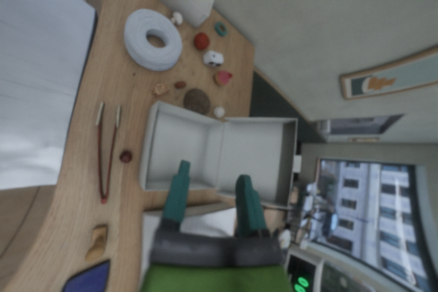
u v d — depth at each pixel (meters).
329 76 0.889
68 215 0.258
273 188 0.376
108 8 0.294
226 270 0.071
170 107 0.358
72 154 0.262
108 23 0.295
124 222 0.339
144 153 0.336
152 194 0.400
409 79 0.756
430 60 0.644
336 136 2.534
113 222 0.319
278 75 1.026
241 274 0.071
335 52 0.667
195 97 0.483
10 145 0.267
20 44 0.276
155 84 0.397
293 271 0.329
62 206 0.252
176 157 0.452
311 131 2.454
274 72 0.998
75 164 0.266
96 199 0.294
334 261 2.648
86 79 0.273
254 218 0.121
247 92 0.707
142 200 0.378
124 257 0.331
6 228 0.678
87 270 0.276
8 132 0.266
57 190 0.247
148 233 0.344
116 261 0.318
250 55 0.724
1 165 0.263
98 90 0.292
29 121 0.277
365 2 0.449
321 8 0.473
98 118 0.283
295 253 0.340
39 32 0.289
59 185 0.249
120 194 0.336
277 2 0.480
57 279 0.257
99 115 0.284
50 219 0.244
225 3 0.514
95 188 0.294
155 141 0.403
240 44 0.665
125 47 0.325
